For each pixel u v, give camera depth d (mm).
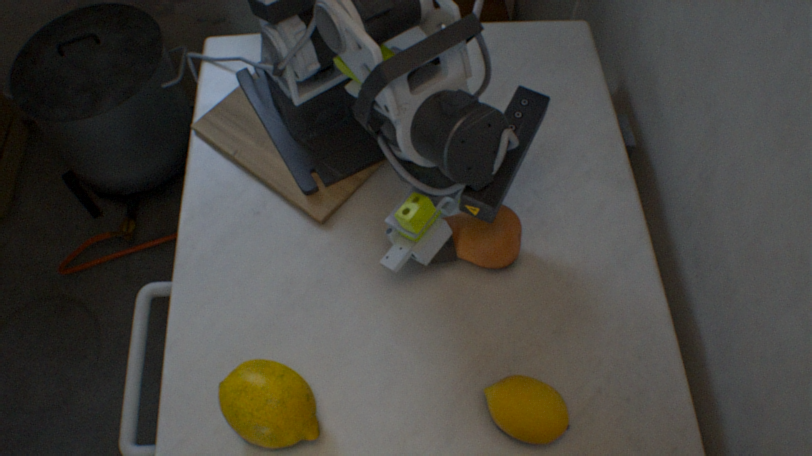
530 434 565
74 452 1395
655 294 682
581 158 766
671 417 619
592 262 700
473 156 473
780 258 559
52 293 1582
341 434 608
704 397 721
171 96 1407
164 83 1340
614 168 760
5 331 1530
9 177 1707
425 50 450
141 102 1309
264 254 699
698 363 734
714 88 659
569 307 674
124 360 1503
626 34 892
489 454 601
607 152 771
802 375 532
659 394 630
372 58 444
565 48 853
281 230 713
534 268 695
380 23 466
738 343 641
